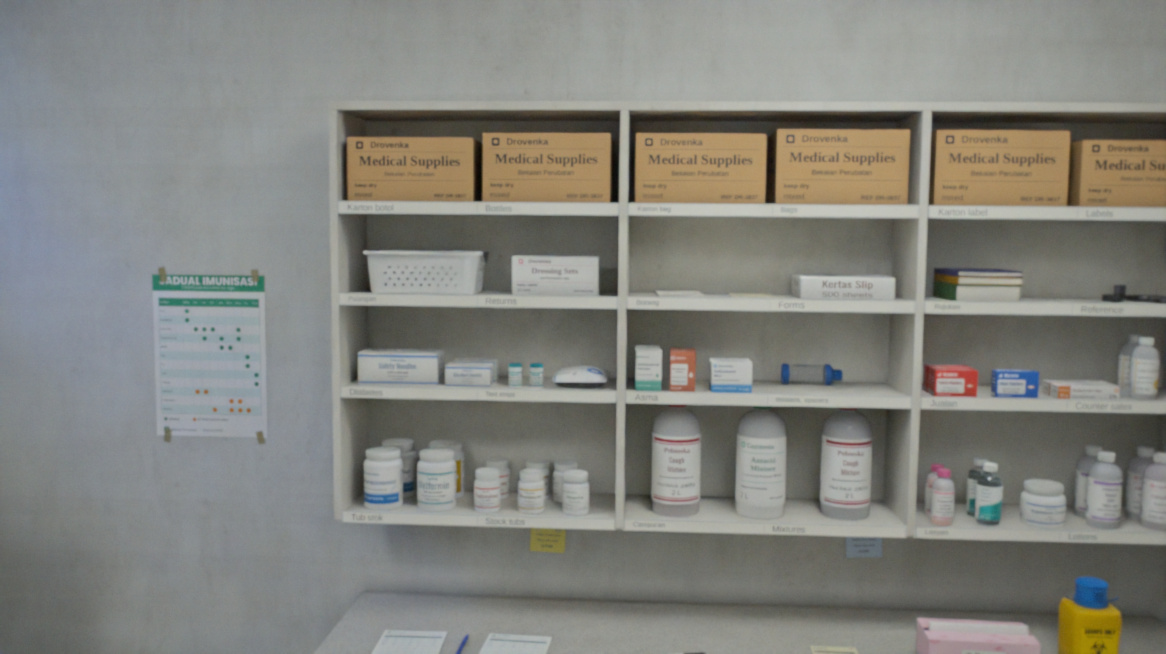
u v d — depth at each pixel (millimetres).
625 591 2572
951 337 2453
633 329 2502
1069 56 2384
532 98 2475
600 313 2504
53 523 2657
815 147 2225
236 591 2640
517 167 2272
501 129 2479
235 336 2577
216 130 2533
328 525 2608
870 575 2527
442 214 2507
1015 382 2239
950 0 2390
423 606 2511
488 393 2302
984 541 2501
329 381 2573
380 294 2298
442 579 2601
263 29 2503
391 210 2278
